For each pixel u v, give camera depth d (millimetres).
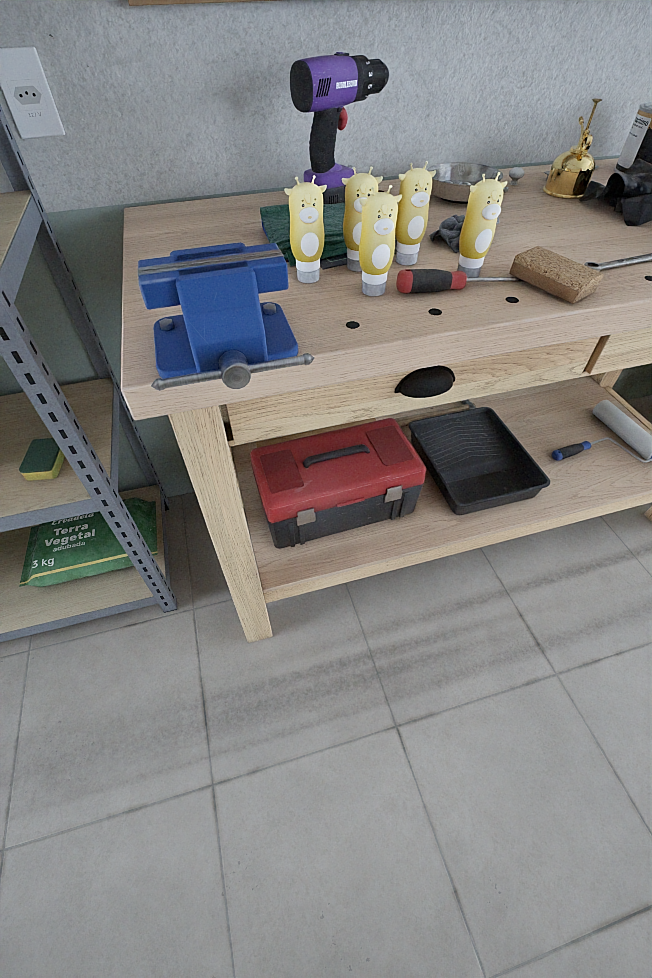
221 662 1205
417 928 866
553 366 767
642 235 786
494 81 930
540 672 1178
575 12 878
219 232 810
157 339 556
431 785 1019
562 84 966
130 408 538
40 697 1150
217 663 1203
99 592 1231
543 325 618
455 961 836
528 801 997
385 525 1188
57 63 743
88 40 733
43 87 753
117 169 870
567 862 927
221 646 1233
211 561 1407
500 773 1032
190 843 956
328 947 851
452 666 1190
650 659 1195
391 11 807
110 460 968
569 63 941
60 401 732
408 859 935
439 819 978
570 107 1005
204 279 421
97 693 1156
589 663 1191
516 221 831
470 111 959
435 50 866
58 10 700
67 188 870
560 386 1563
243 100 845
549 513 1208
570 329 638
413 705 1130
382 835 961
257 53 801
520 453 1286
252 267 434
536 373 768
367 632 1253
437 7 820
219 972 830
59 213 896
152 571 1131
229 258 447
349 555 1130
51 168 841
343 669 1189
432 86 908
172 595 1274
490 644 1227
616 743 1068
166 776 1035
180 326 575
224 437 670
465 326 595
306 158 942
